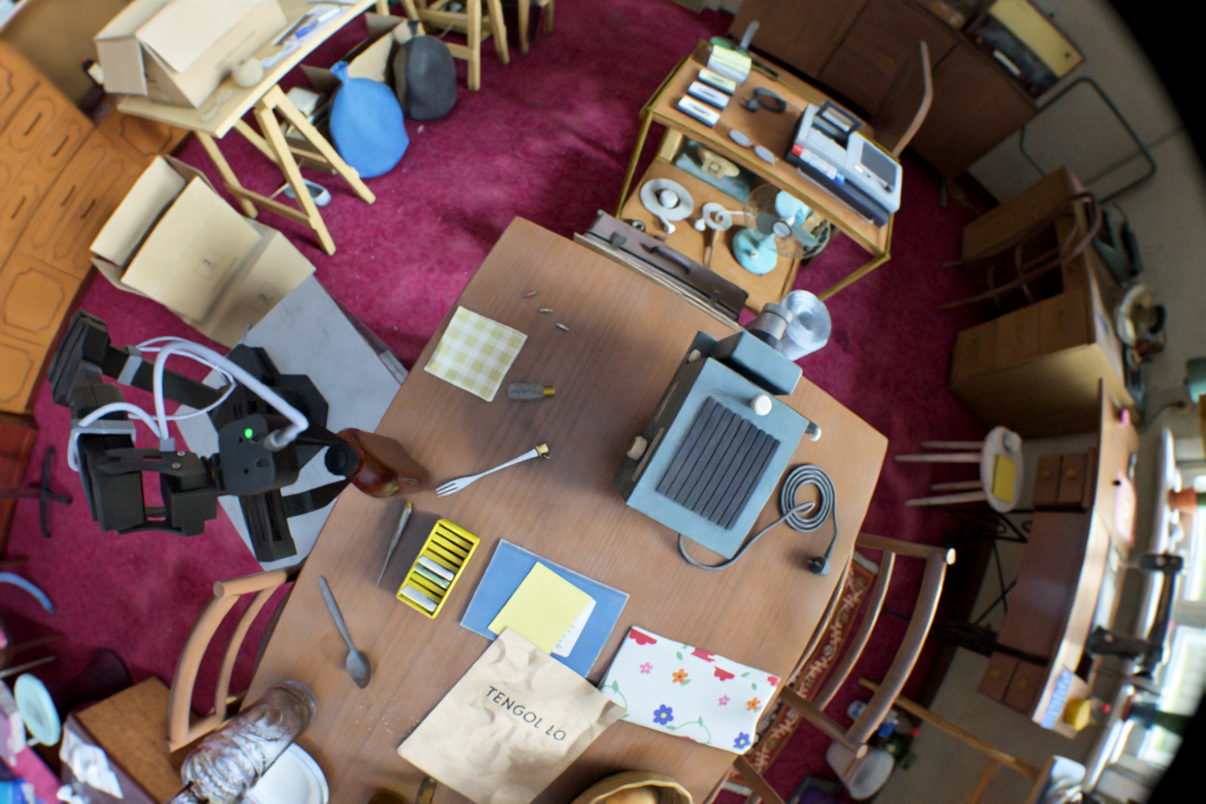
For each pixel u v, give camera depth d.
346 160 1.302
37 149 0.789
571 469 0.568
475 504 0.558
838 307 1.435
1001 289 1.110
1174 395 0.513
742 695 0.519
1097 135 0.737
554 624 0.533
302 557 0.687
